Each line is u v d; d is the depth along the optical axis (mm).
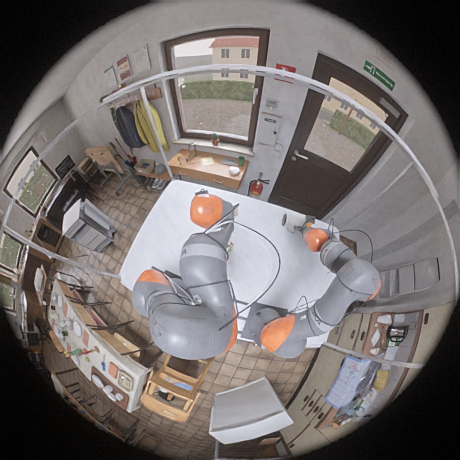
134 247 1018
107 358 521
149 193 2247
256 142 1198
